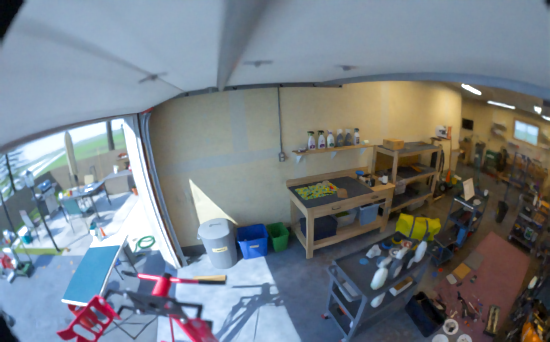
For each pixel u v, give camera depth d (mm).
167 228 2350
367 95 2920
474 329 1013
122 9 173
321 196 2605
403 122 3356
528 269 1176
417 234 2690
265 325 1725
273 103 2520
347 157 3163
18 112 139
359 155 3232
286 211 3115
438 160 3302
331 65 1059
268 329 1678
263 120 2553
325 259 2655
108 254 1572
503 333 689
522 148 3386
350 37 522
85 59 261
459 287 1652
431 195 3564
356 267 1427
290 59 896
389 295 1439
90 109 627
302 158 2909
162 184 2366
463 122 5915
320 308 1903
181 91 1669
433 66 731
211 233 2337
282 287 2235
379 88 2951
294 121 2691
